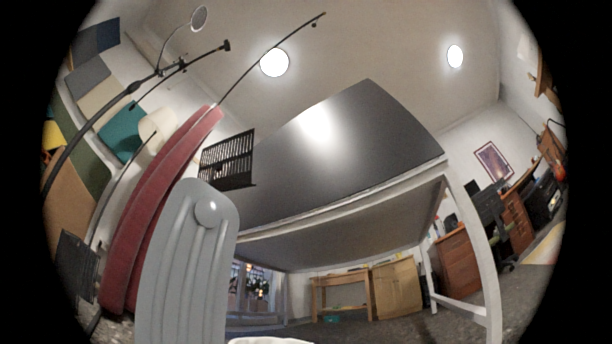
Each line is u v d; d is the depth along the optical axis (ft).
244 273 4.980
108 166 1.728
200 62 5.191
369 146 2.268
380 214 2.278
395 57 5.173
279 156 3.789
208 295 0.451
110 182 1.745
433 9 2.575
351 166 2.270
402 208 2.182
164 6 2.102
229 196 4.339
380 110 2.572
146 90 3.171
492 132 4.500
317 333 3.633
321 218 2.128
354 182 2.078
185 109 4.953
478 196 2.700
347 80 6.390
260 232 2.696
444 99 6.130
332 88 6.741
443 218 5.583
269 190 3.198
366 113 2.767
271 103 7.319
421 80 5.714
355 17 4.103
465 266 2.450
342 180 2.226
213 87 6.325
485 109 5.223
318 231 2.675
